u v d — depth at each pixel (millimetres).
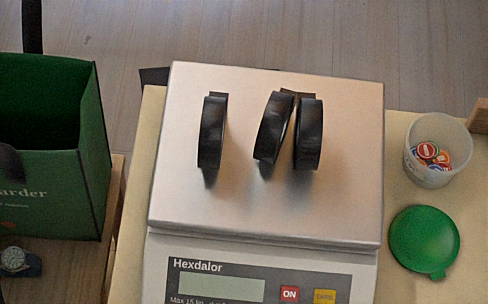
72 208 1179
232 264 1009
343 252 1016
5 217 1207
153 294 1012
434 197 1149
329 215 1007
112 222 1325
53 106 1245
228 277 1008
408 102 2249
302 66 2286
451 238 1110
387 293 1078
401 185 1155
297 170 1034
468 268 1100
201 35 2319
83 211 1198
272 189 1020
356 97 1089
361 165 1042
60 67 1136
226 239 1017
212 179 1022
